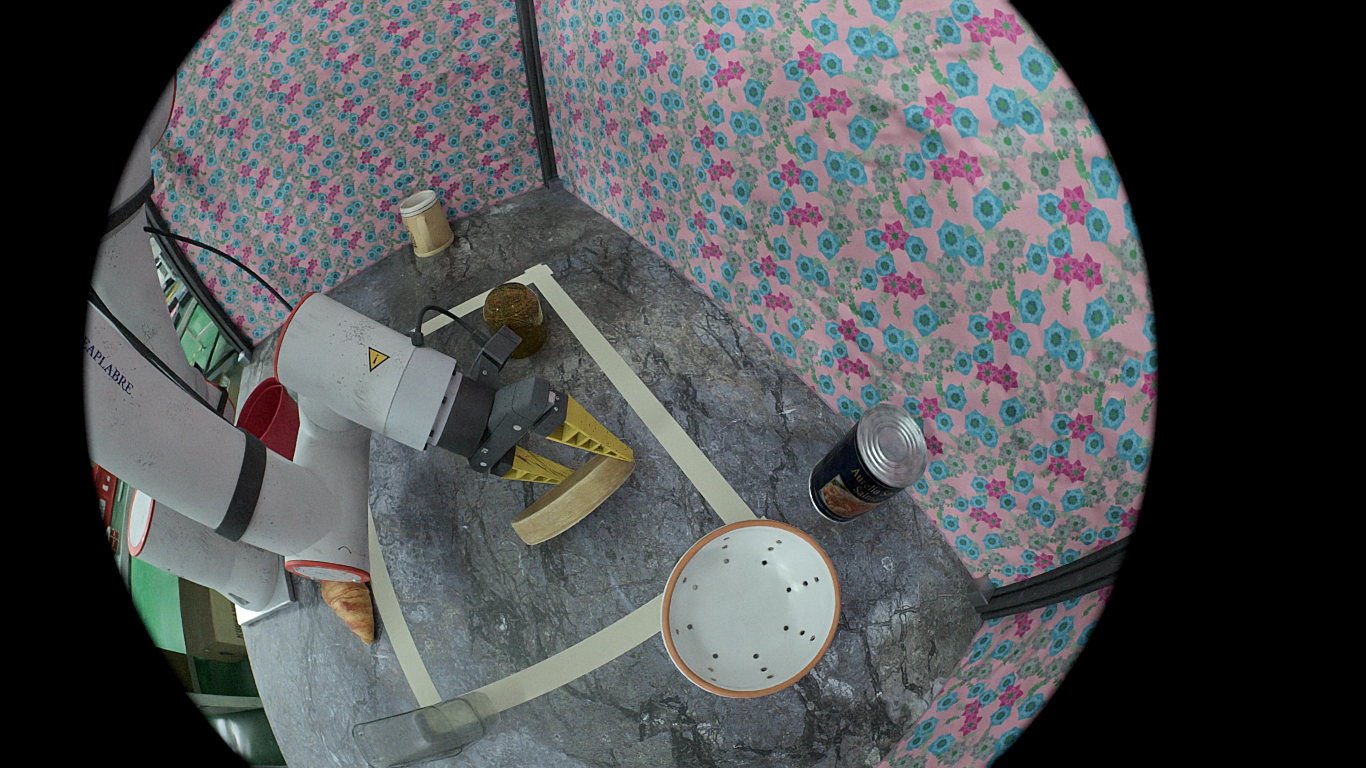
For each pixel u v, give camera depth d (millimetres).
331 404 206
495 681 255
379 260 696
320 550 181
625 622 295
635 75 396
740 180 370
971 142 132
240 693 481
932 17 90
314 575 194
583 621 297
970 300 198
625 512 364
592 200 715
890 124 185
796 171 299
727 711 229
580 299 557
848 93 199
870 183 236
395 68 424
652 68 364
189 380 199
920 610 250
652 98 402
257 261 477
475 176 706
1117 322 66
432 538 347
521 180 780
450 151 628
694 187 444
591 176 664
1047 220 103
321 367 192
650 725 227
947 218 186
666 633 234
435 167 634
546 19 452
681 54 313
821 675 236
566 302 555
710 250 488
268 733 413
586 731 225
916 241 224
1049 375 140
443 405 243
